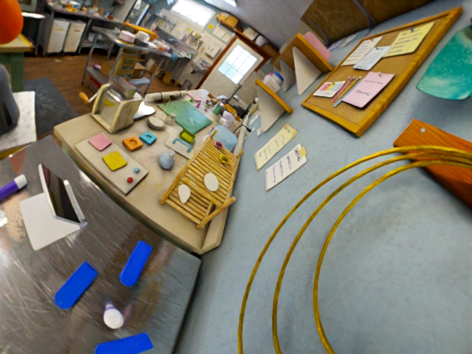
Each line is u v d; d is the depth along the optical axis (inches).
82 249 8.34
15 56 10.77
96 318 5.40
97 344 3.97
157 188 20.14
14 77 13.14
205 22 121.29
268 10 64.50
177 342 8.20
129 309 7.57
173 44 135.52
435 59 2.76
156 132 27.93
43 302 3.48
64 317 3.86
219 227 18.28
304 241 8.19
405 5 6.01
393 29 8.04
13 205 5.15
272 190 15.53
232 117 38.96
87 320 4.85
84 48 85.47
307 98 21.70
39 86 38.73
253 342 5.05
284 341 4.13
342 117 11.58
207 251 17.95
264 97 29.34
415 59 4.94
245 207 18.03
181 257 14.04
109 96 18.25
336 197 8.21
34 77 37.42
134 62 69.64
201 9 117.19
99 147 16.55
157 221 16.90
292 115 24.63
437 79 2.91
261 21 86.74
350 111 10.91
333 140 11.68
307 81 26.06
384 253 3.80
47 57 48.86
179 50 136.42
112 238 10.86
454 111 2.47
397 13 7.94
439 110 3.34
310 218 7.34
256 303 7.32
